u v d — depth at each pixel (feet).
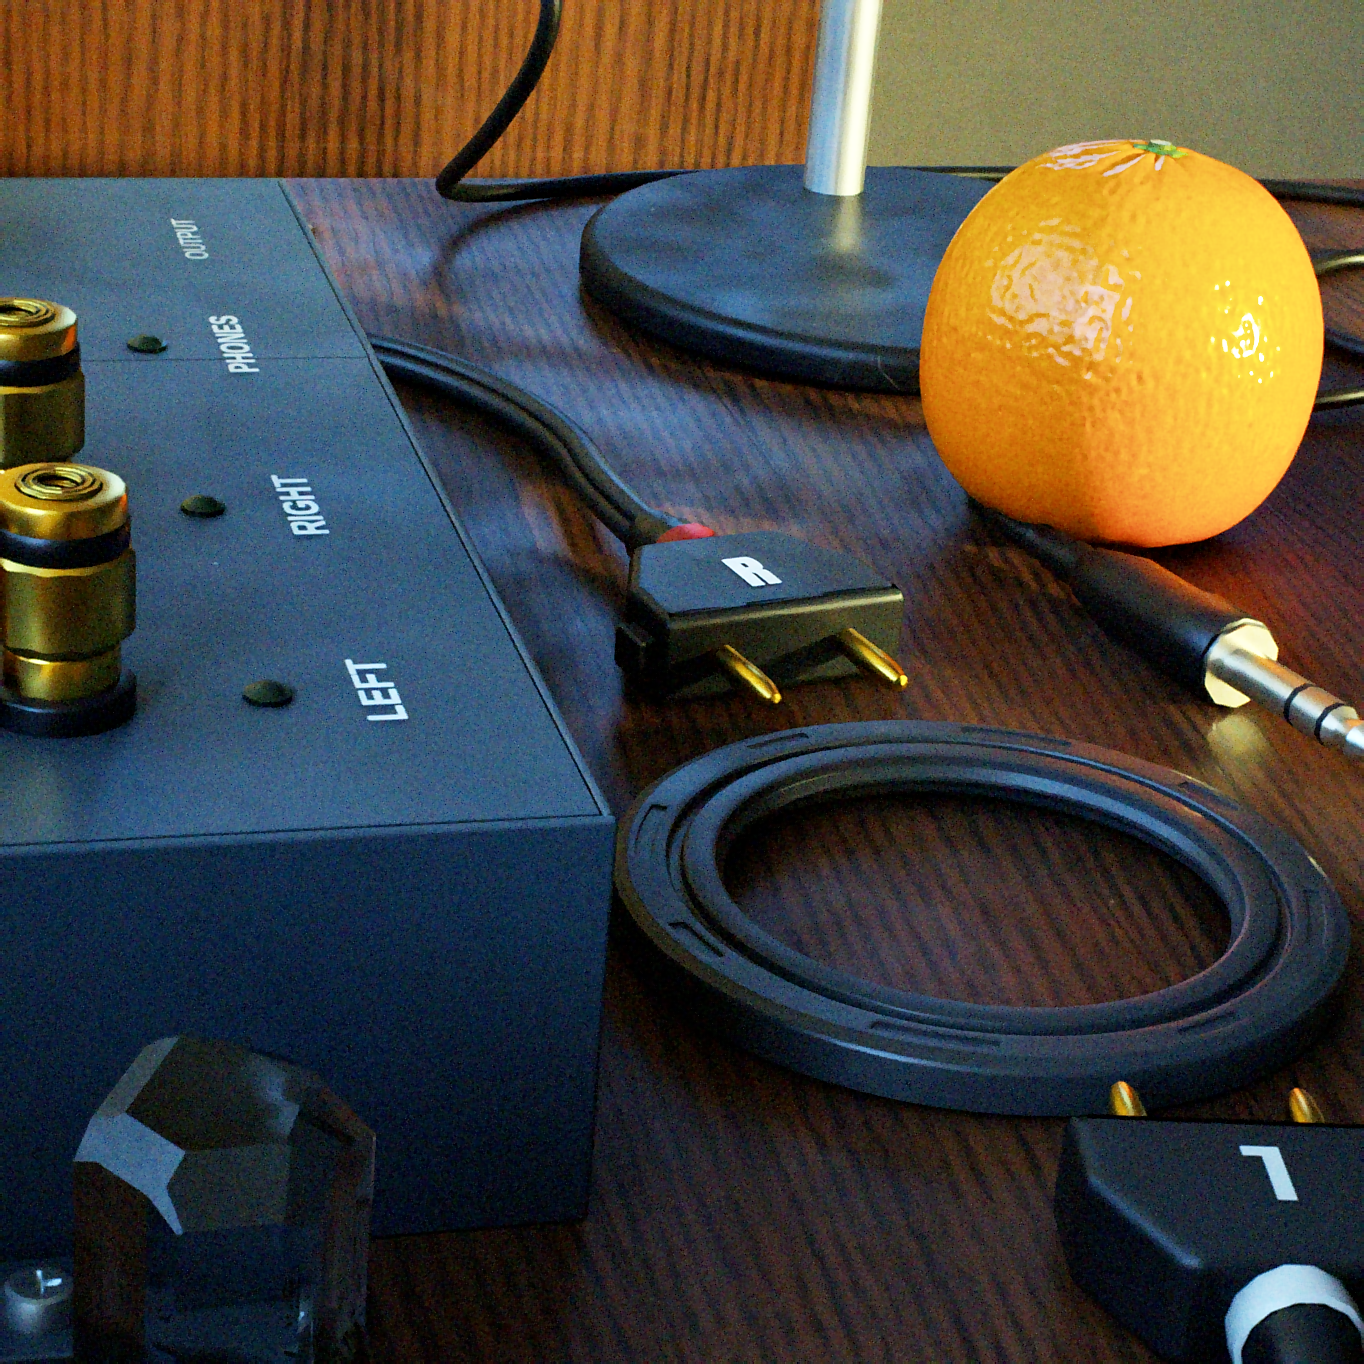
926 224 2.066
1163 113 7.226
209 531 1.220
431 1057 1.057
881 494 1.723
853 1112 1.176
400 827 1.021
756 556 1.517
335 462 1.293
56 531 1.031
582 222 2.114
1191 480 1.604
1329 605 1.634
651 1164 1.136
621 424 1.787
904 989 1.258
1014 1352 1.054
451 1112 1.068
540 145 2.782
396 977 1.041
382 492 1.268
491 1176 1.083
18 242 1.508
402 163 2.773
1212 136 7.280
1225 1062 1.197
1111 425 1.586
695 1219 1.108
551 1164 1.087
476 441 1.747
